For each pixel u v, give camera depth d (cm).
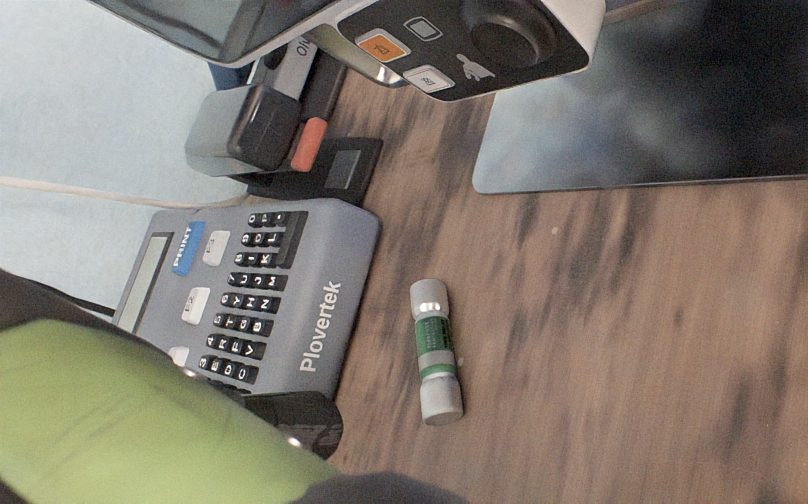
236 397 7.4
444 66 11.0
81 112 30.3
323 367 20.4
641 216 14.5
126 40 31.6
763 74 13.1
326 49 14.4
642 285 13.8
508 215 18.1
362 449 19.3
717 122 13.5
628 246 14.5
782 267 11.7
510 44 9.1
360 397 20.3
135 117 32.3
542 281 16.1
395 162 24.2
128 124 32.1
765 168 12.3
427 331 17.0
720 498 11.1
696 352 12.3
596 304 14.6
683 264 13.3
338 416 8.4
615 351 13.7
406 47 10.6
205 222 26.1
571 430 13.9
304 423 7.8
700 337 12.4
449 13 9.2
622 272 14.4
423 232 21.0
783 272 11.6
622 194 15.2
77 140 30.3
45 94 29.1
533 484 14.1
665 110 14.7
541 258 16.5
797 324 11.1
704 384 12.0
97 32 30.6
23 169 28.7
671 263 13.5
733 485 11.0
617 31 16.9
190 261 25.6
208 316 23.0
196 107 34.8
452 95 12.3
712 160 13.3
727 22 14.3
